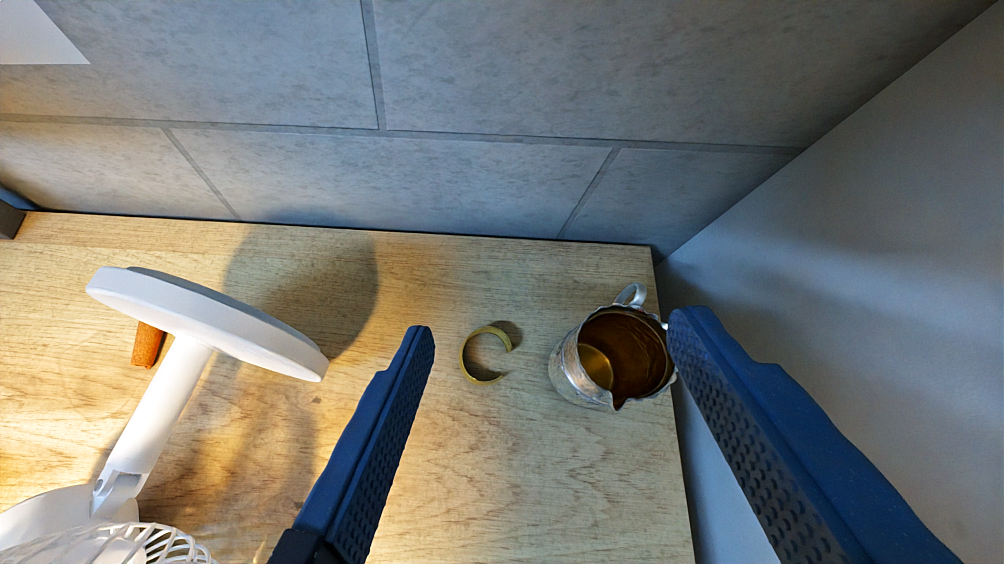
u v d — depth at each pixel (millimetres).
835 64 211
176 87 261
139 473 251
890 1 182
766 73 219
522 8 197
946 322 188
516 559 289
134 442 249
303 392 337
